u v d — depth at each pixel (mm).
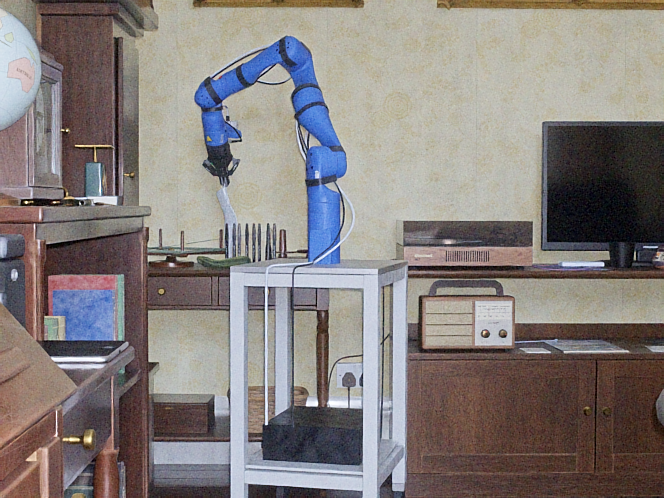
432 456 3483
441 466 3485
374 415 2882
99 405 1442
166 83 3905
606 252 3943
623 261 3593
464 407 3485
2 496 716
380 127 3918
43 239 1655
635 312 3952
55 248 2628
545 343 3731
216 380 3950
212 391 3952
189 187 3921
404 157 3923
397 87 3913
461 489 3492
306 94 3210
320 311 3474
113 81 2798
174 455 3936
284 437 3028
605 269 3489
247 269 2947
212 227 3928
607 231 3747
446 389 3482
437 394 3482
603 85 3918
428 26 3905
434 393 3482
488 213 3934
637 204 3737
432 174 3926
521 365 3473
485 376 3474
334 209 3095
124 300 2634
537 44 3910
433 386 3481
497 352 3501
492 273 3446
